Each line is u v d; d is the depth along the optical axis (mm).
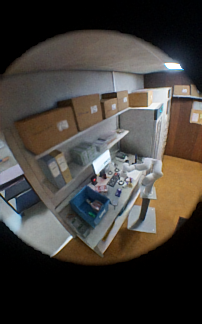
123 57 899
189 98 2216
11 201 2631
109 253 1422
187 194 1994
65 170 960
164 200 2037
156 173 1036
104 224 1096
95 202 1229
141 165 1157
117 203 1297
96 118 1110
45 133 717
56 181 905
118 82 1791
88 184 1660
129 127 1965
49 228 1921
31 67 683
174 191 2154
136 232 1639
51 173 852
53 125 752
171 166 2835
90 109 1018
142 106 1737
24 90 780
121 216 1801
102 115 1224
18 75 712
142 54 826
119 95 1379
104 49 645
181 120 2587
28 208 2395
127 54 812
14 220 2098
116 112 1390
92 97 1002
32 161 959
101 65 1123
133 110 1762
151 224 1687
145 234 1573
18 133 821
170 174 2599
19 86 743
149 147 1887
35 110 888
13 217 2172
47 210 2303
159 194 2187
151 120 1644
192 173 2435
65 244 1628
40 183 1064
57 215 1311
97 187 1467
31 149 741
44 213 2240
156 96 1978
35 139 671
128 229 1714
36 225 1992
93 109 1048
